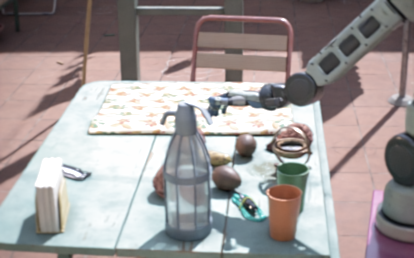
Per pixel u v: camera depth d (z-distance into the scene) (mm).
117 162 2058
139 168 2022
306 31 6049
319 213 1785
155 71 5147
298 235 1693
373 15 1656
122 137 2216
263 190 1899
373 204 2072
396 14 1635
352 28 1676
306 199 1851
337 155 3873
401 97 4541
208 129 2225
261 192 1889
